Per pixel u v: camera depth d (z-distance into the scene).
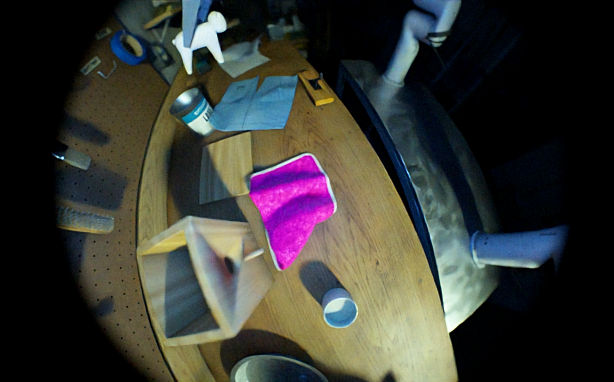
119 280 0.093
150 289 0.087
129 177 0.183
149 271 0.099
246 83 0.459
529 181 0.694
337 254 0.259
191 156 0.345
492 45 0.601
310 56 1.834
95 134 0.102
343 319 0.187
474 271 0.234
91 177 0.093
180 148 0.358
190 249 0.109
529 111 1.714
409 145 0.389
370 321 0.201
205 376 0.110
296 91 0.433
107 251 0.093
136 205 0.200
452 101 1.464
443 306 0.213
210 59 0.613
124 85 0.163
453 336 0.477
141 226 0.188
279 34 0.646
